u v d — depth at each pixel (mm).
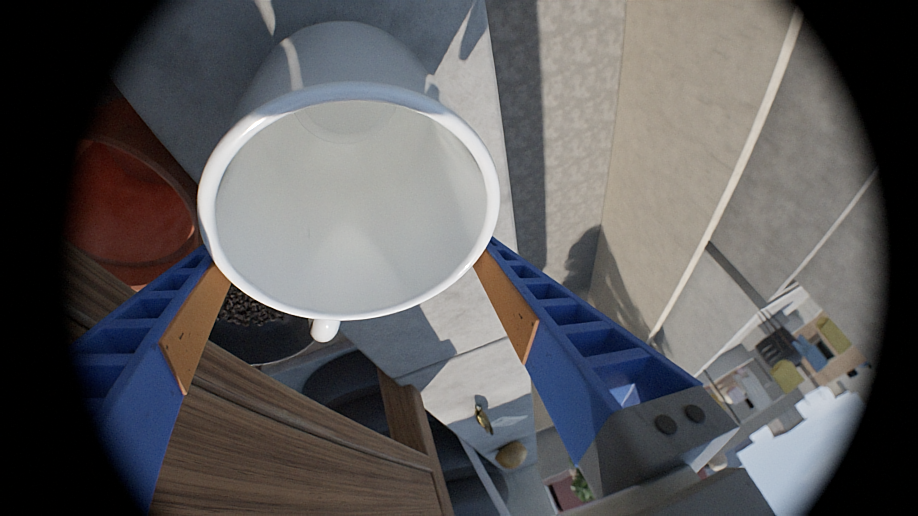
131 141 189
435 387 492
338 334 1487
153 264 284
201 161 164
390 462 278
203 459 103
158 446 52
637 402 81
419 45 162
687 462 58
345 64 73
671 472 55
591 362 72
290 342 515
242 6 122
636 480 52
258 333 514
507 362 507
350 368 1386
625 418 58
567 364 73
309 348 1465
